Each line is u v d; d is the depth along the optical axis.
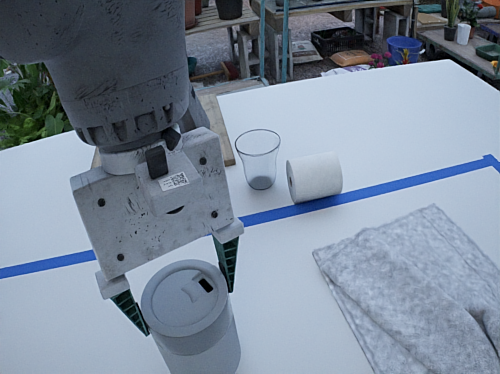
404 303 0.446
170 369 0.383
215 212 0.336
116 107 0.238
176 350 0.340
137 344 0.457
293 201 0.630
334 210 0.611
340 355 0.420
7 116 2.152
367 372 0.398
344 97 0.915
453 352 0.384
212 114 0.880
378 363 0.401
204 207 0.330
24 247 0.615
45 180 0.776
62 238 0.625
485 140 0.719
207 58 3.529
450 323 0.404
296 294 0.495
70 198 0.714
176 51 0.254
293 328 0.456
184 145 0.307
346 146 0.748
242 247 0.571
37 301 0.520
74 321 0.489
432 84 0.938
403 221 0.567
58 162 0.829
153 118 0.258
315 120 0.840
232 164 0.735
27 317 0.497
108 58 0.221
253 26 2.572
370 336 0.429
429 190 0.621
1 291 0.538
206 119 0.818
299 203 0.633
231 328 0.373
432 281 0.451
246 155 0.612
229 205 0.343
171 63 0.251
